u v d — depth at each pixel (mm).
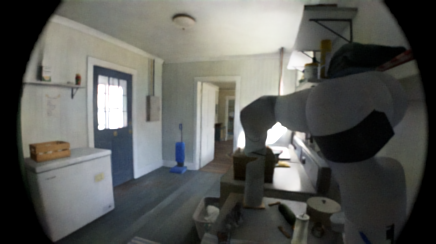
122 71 3048
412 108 428
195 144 4108
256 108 452
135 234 1873
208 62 3865
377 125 143
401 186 143
